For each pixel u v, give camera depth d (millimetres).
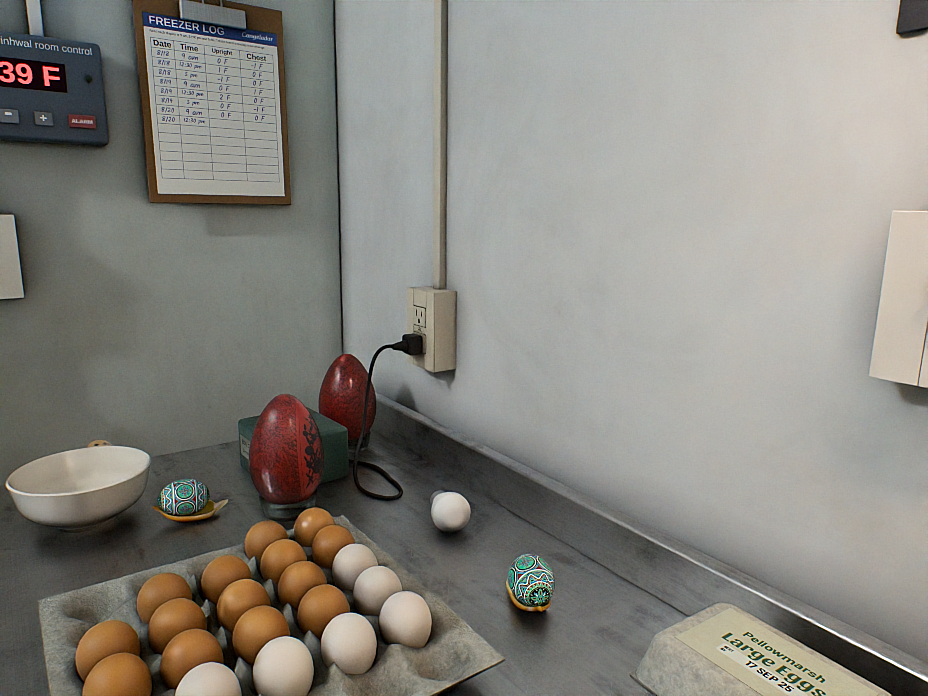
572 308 757
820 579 552
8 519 788
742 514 605
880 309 454
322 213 1210
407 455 1010
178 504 766
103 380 1046
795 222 536
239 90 1072
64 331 1002
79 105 935
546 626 600
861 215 495
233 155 1081
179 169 1037
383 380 1161
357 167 1154
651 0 625
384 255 1109
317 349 1252
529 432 845
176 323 1095
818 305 528
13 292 922
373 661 520
